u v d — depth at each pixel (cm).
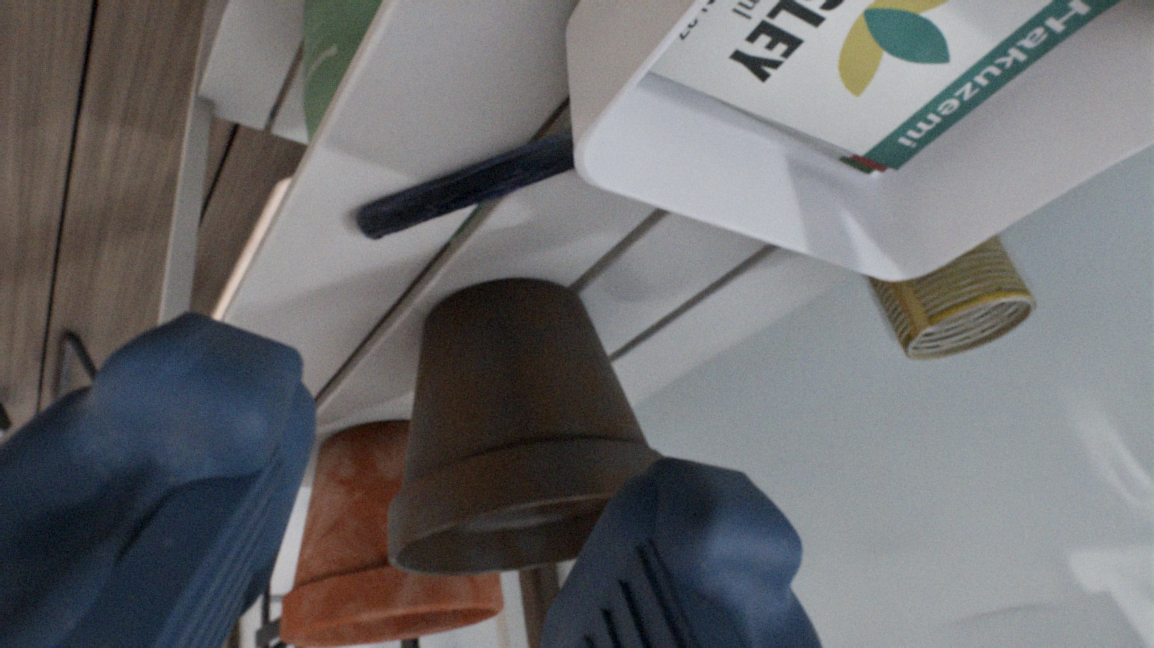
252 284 24.5
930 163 22.8
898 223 23.4
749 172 20.1
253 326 26.9
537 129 20.2
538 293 26.5
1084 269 26.9
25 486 5.1
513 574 48.8
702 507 7.0
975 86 19.2
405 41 16.9
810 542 34.7
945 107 19.8
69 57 65.3
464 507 20.8
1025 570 26.8
